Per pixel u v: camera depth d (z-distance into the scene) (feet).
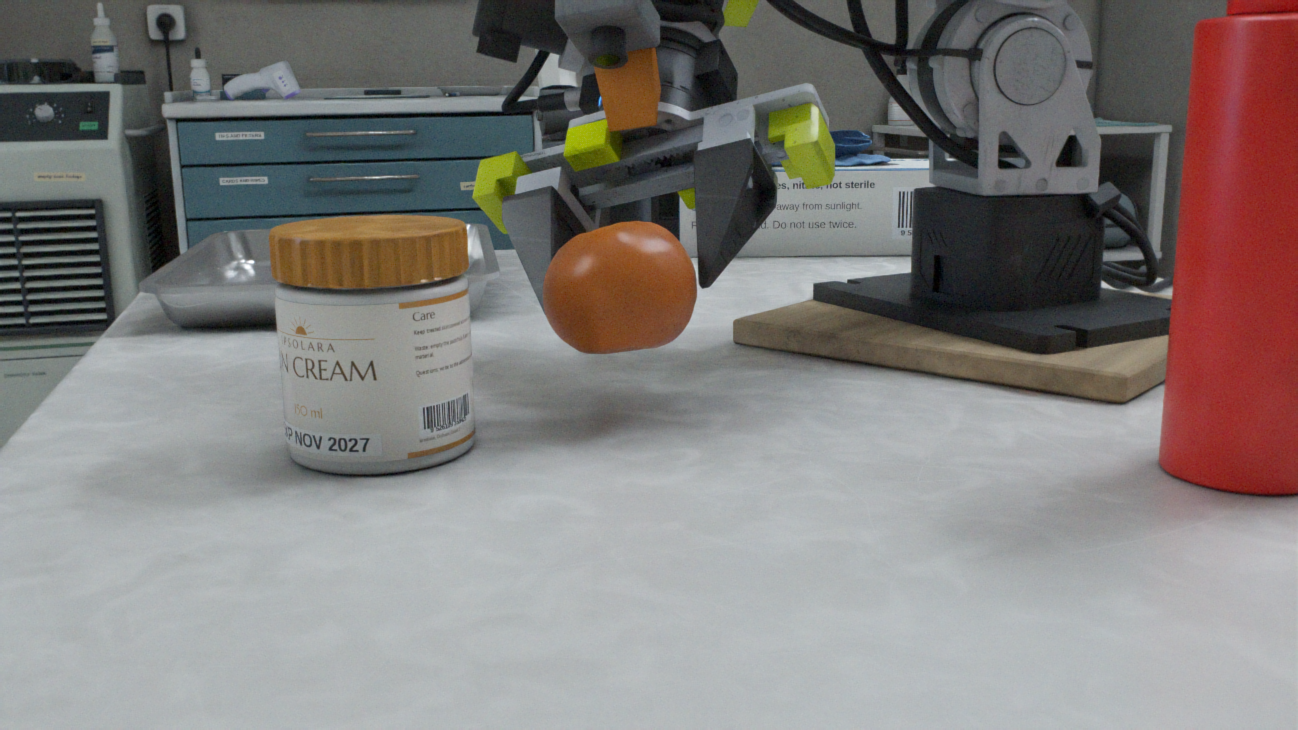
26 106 8.281
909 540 1.272
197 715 0.939
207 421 1.752
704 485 1.451
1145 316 2.021
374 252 1.439
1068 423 1.686
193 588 1.175
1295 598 1.121
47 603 1.145
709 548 1.257
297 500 1.417
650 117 1.807
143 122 9.307
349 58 10.189
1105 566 1.199
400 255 1.448
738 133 1.736
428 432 1.510
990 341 1.981
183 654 1.040
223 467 1.542
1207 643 1.035
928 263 2.201
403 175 8.632
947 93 2.053
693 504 1.387
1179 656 1.013
